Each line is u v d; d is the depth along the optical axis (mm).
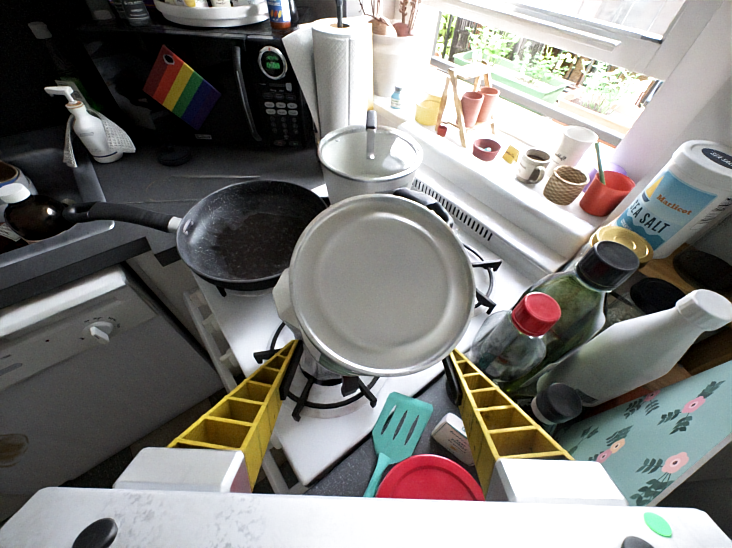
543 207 576
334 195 591
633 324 315
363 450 404
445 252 130
